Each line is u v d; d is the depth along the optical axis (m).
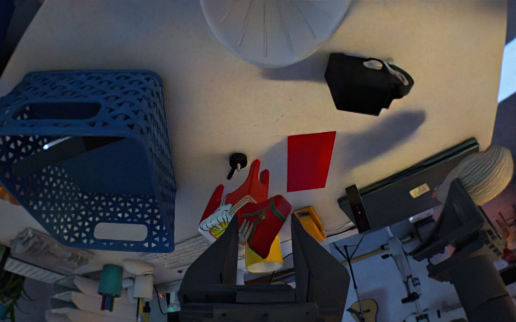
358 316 2.394
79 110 0.304
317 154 0.431
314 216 0.584
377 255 3.483
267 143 0.401
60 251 0.616
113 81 0.262
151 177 0.255
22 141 0.270
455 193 0.302
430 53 0.295
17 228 0.548
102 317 0.846
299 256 0.166
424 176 0.483
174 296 0.895
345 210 0.551
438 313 2.431
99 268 0.790
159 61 0.278
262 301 0.119
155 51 0.268
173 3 0.231
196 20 0.248
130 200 0.450
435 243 0.279
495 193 0.285
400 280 3.122
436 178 0.495
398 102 0.358
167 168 0.358
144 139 0.222
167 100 0.321
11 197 0.393
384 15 0.256
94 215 0.419
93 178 0.412
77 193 0.421
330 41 0.280
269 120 0.366
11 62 0.240
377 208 0.563
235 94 0.327
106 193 0.449
